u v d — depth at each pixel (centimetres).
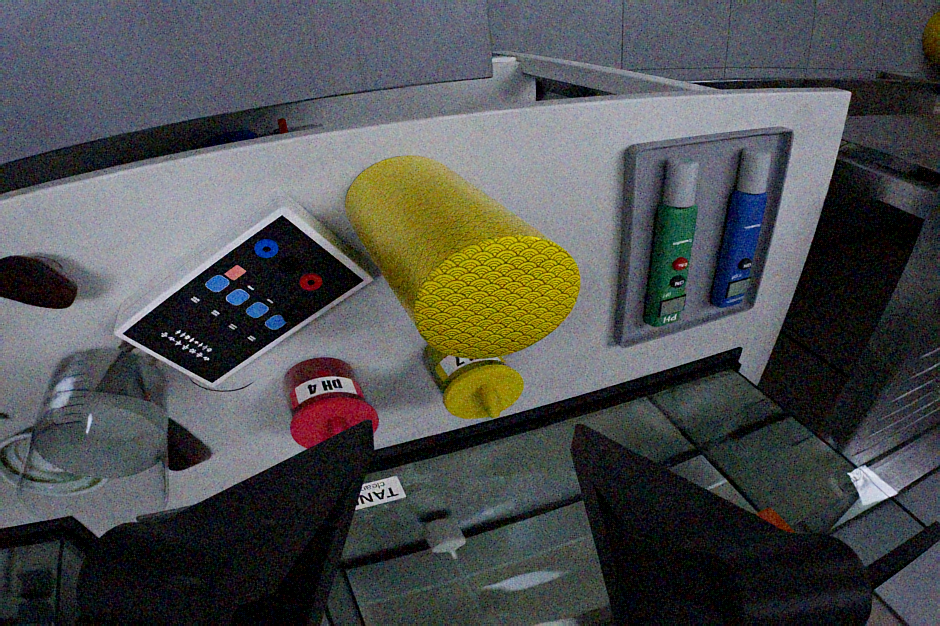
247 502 8.7
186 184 31.4
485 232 23.8
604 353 54.9
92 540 47.1
